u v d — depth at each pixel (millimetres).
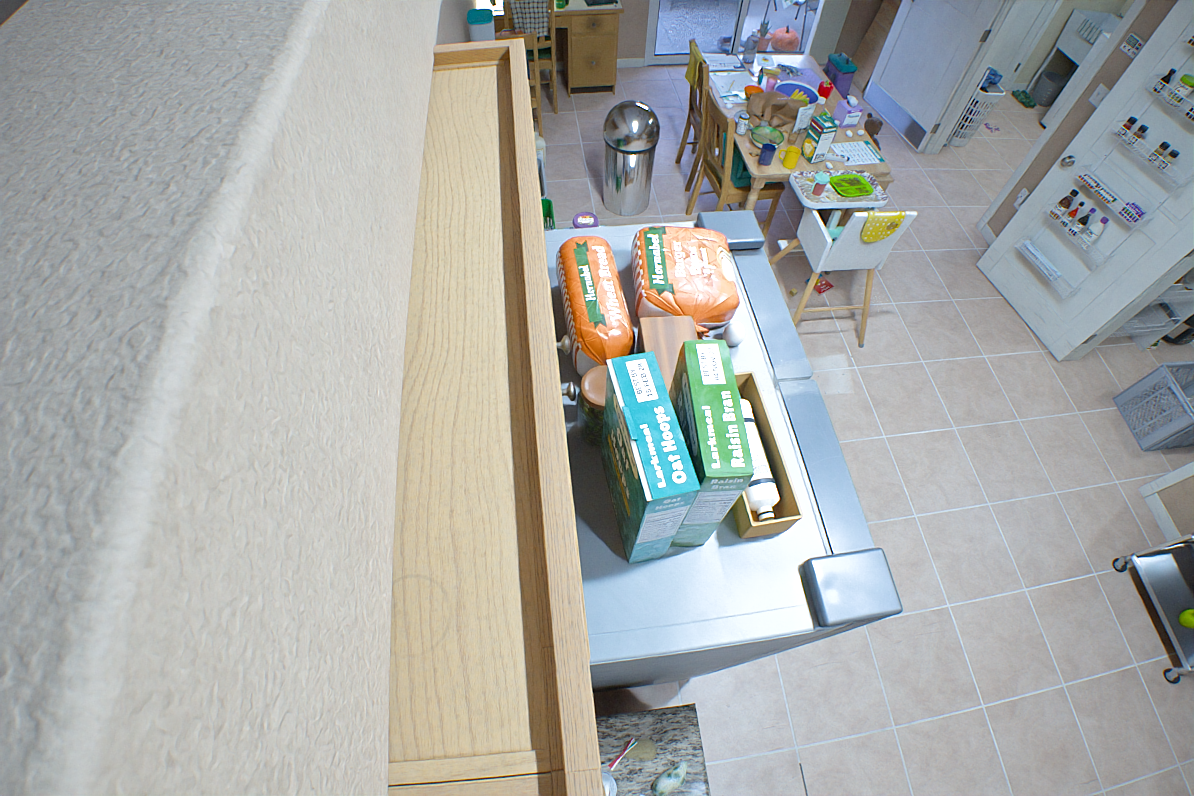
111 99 303
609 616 802
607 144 3368
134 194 252
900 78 4196
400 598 453
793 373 1026
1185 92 2063
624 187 3576
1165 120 2237
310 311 332
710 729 2219
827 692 2283
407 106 649
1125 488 2752
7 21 385
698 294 997
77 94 309
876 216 2418
